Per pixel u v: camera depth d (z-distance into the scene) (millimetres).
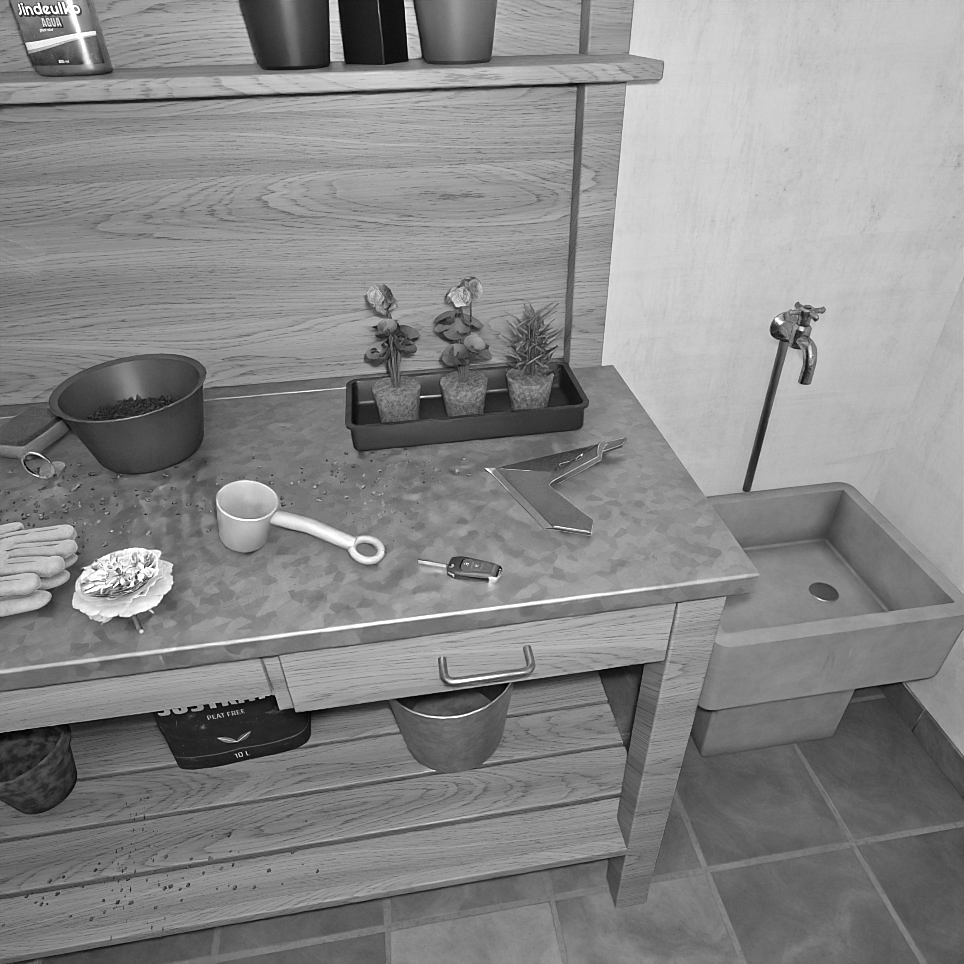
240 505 805
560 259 1099
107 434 866
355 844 1144
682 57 997
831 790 1437
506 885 1295
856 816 1391
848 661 1226
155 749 1296
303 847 1150
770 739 1495
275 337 1100
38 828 1176
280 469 932
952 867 1307
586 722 1328
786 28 996
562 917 1248
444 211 1028
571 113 977
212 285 1037
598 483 893
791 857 1328
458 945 1214
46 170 916
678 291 1212
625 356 1271
